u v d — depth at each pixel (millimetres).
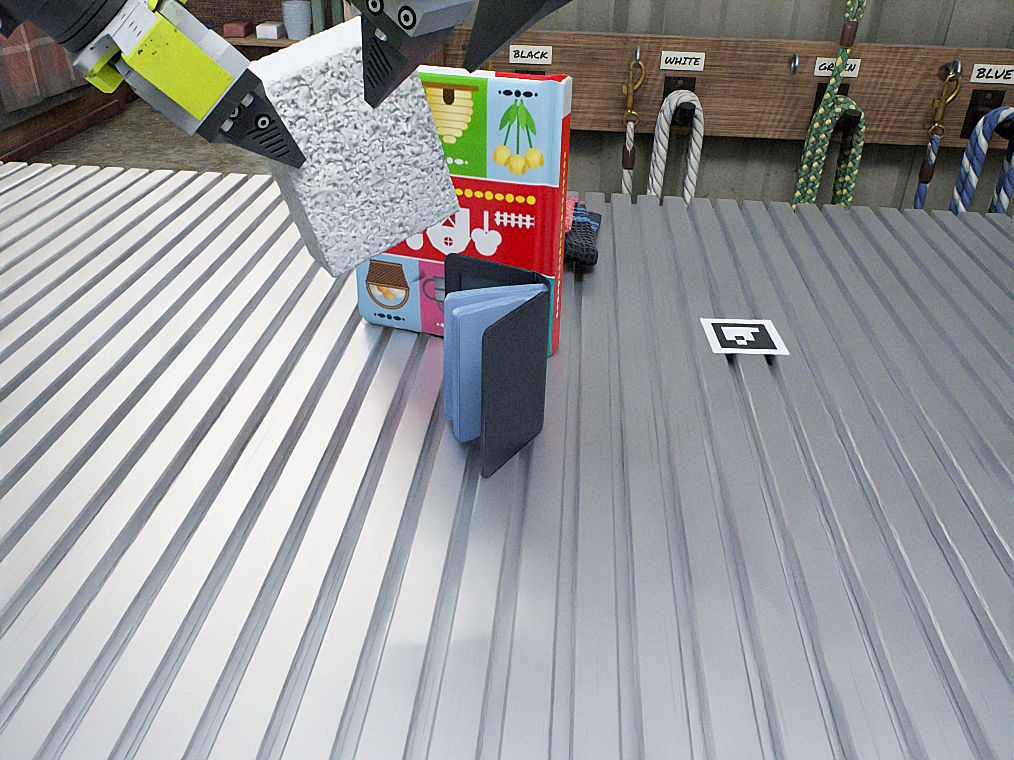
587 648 421
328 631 425
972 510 536
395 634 425
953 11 1211
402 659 412
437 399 615
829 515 524
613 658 416
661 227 923
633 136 1237
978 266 873
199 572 458
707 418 618
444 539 486
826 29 1232
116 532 484
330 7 4204
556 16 1247
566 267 823
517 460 555
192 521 503
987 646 428
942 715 392
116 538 480
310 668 421
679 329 718
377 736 375
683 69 1222
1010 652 426
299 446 559
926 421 611
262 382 627
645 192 1373
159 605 437
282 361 654
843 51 1134
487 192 617
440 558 472
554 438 575
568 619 453
